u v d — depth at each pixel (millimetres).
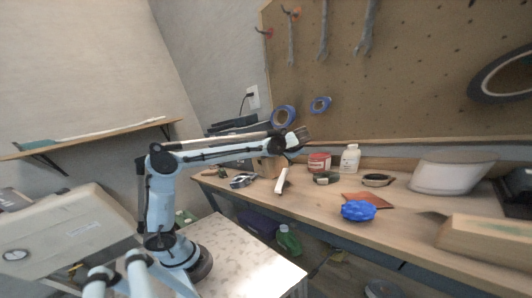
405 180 491
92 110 968
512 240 218
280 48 566
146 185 342
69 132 953
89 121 981
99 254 1337
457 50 340
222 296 411
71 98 903
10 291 1519
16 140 857
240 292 409
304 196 541
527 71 301
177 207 1563
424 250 290
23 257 787
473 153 365
